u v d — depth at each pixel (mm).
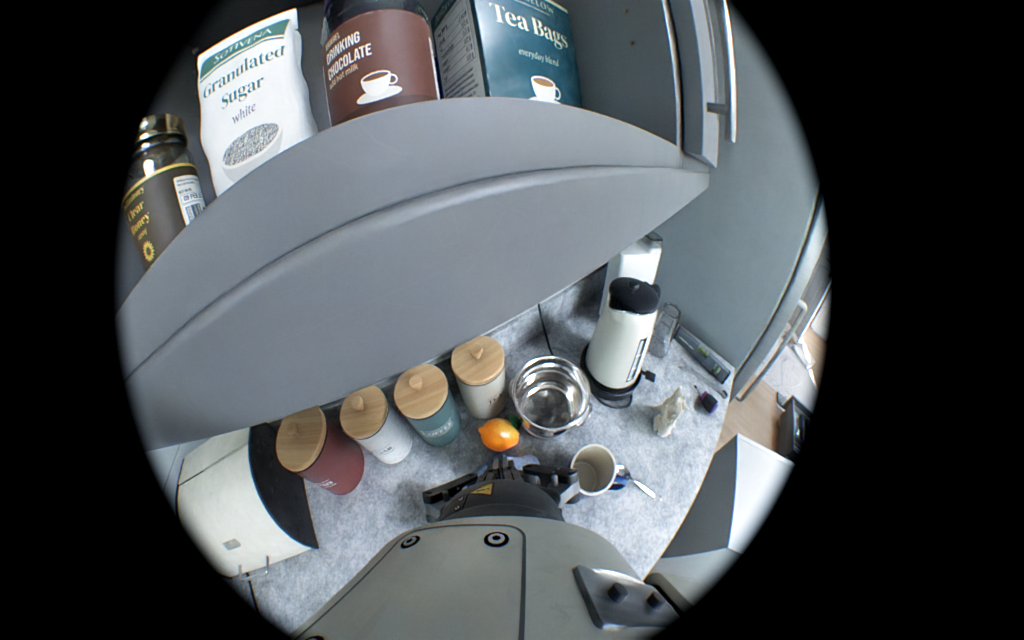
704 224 335
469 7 82
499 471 158
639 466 241
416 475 331
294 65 67
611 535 163
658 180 80
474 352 374
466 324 54
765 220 141
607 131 55
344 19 77
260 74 51
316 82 157
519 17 93
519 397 424
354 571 145
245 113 57
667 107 85
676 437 242
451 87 148
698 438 207
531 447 353
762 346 172
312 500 247
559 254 60
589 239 64
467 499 71
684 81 65
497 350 397
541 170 51
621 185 63
